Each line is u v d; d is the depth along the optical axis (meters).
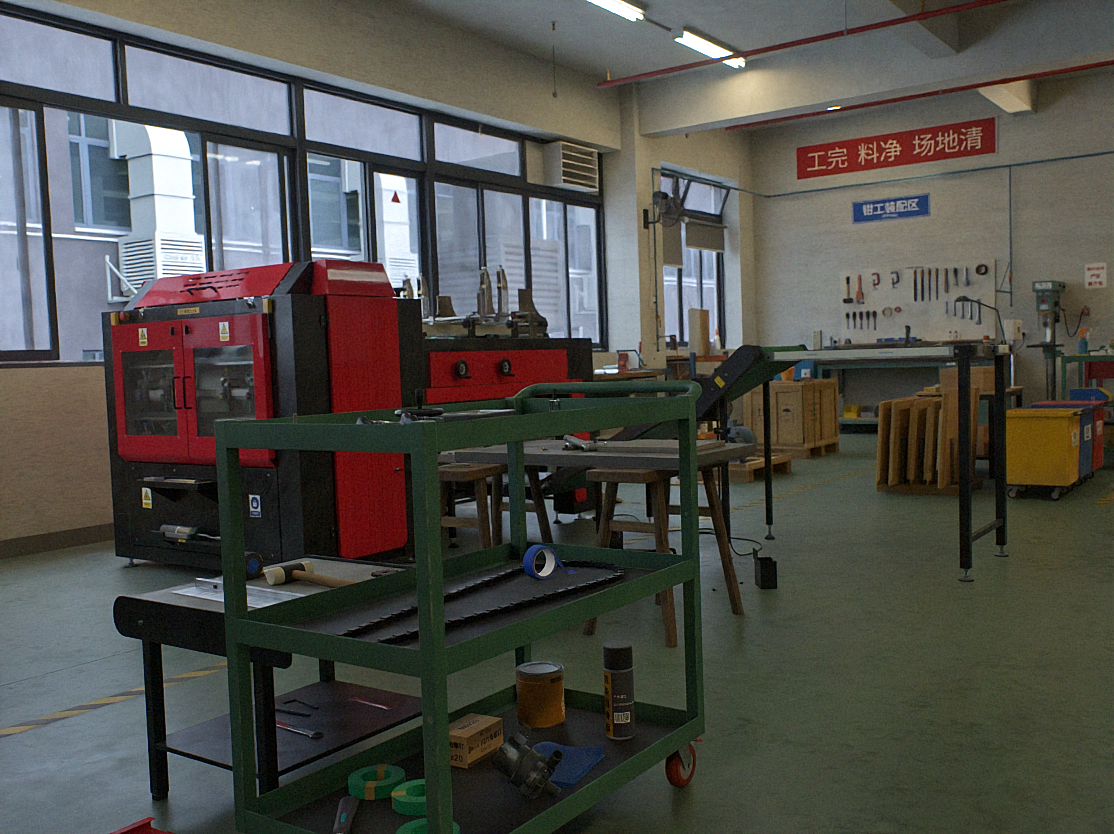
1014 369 8.551
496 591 2.221
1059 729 2.650
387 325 4.913
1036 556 4.795
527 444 4.261
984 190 11.662
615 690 2.303
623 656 2.300
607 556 2.456
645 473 3.480
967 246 11.803
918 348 4.426
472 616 1.963
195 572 5.123
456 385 5.350
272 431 1.803
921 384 12.192
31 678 3.422
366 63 7.867
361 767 2.182
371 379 4.831
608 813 2.249
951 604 3.960
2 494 5.713
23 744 2.810
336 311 4.658
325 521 4.641
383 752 2.233
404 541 5.011
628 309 10.807
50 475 5.926
